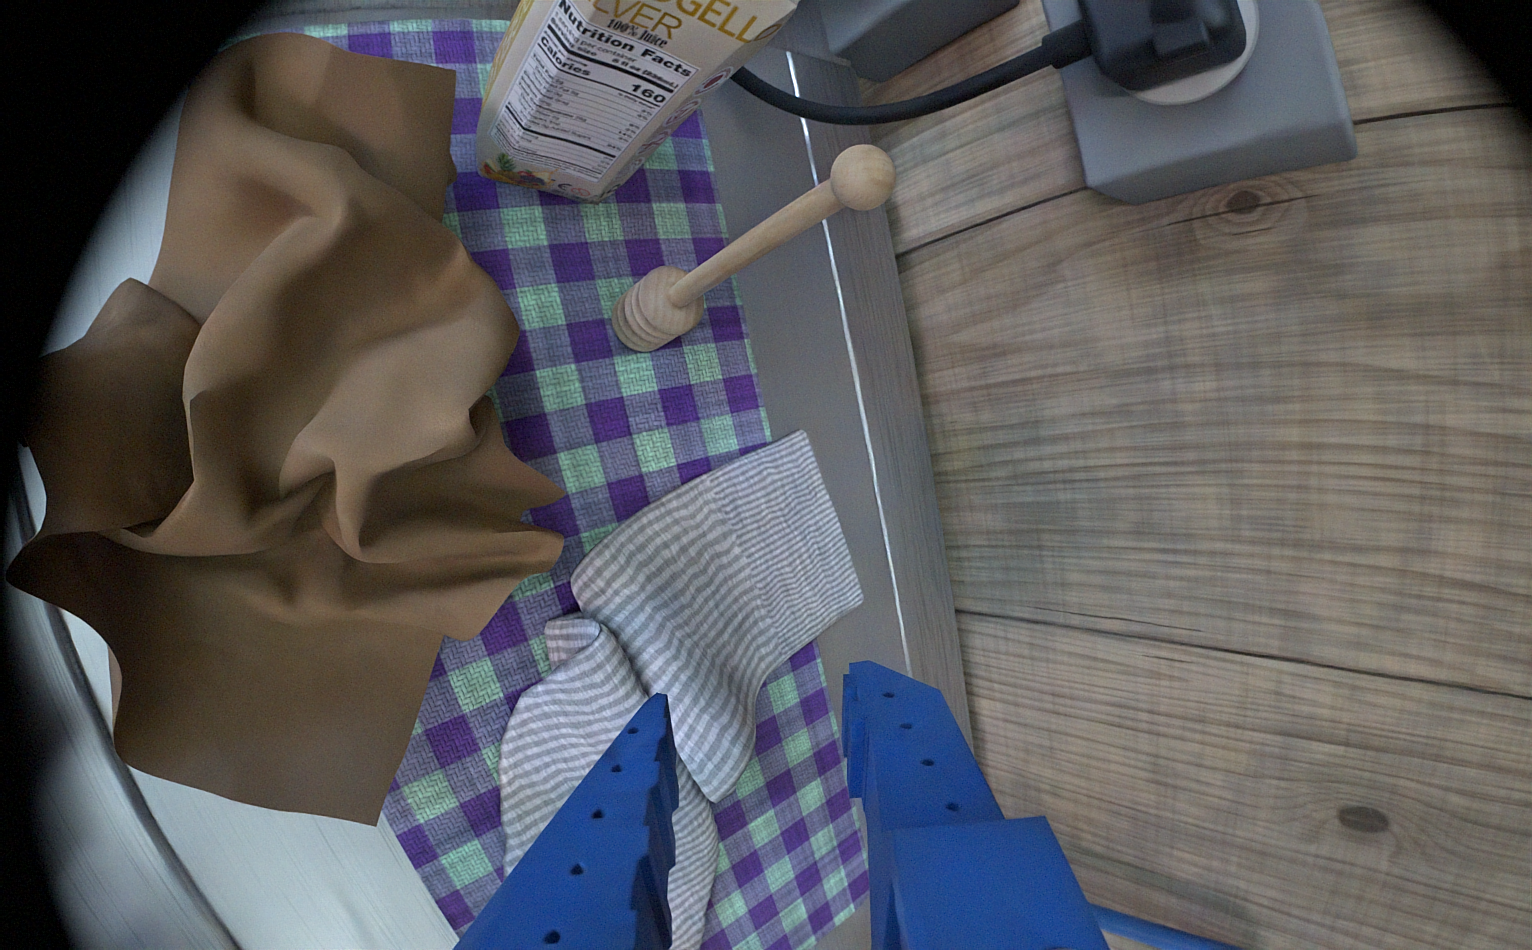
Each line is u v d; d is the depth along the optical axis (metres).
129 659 0.092
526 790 0.167
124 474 0.076
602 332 0.171
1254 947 0.262
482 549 0.136
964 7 0.184
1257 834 0.246
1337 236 0.149
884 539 0.265
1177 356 0.207
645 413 0.184
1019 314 0.249
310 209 0.087
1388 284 0.144
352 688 0.131
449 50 0.122
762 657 0.219
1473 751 0.164
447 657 0.153
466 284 0.118
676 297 0.153
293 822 0.127
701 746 0.170
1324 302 0.161
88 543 0.082
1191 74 0.129
